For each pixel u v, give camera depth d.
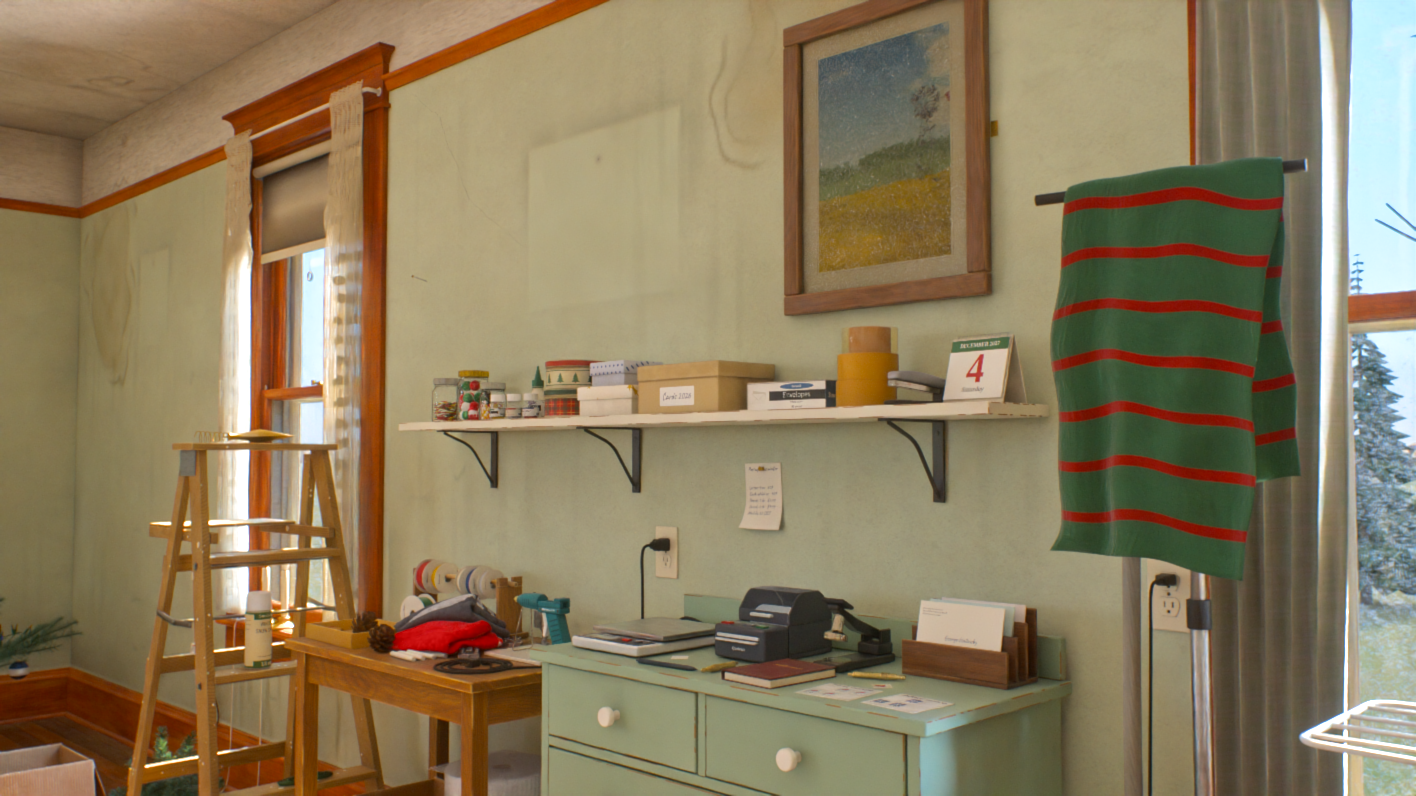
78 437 5.392
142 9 3.868
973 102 2.089
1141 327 1.544
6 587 5.191
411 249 3.436
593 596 2.815
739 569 2.485
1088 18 1.969
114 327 5.113
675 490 2.629
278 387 4.189
